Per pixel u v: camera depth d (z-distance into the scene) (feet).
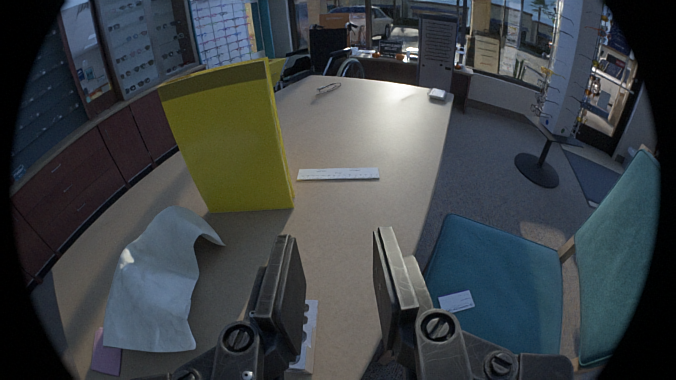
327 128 1.991
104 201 4.679
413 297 0.187
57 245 3.220
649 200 0.589
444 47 5.364
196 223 0.933
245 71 0.809
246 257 1.050
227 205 1.252
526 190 4.659
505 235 2.006
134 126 5.150
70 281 0.801
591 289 0.953
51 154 2.916
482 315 1.439
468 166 5.503
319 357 0.699
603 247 0.991
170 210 0.948
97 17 3.199
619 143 5.036
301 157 1.670
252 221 1.227
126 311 0.604
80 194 3.899
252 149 1.038
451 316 0.169
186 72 6.112
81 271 0.879
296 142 1.839
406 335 0.177
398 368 2.377
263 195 1.219
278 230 1.174
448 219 2.297
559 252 1.695
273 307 0.193
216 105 0.885
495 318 1.395
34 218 2.543
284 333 0.200
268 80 0.916
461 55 7.654
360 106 2.341
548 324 1.205
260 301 0.197
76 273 0.858
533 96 6.797
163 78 5.782
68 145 3.291
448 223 2.246
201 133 0.959
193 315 0.805
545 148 4.724
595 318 0.764
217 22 7.371
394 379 2.265
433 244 3.862
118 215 1.289
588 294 0.962
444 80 5.975
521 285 1.572
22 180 2.167
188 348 0.613
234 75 0.814
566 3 2.431
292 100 2.610
